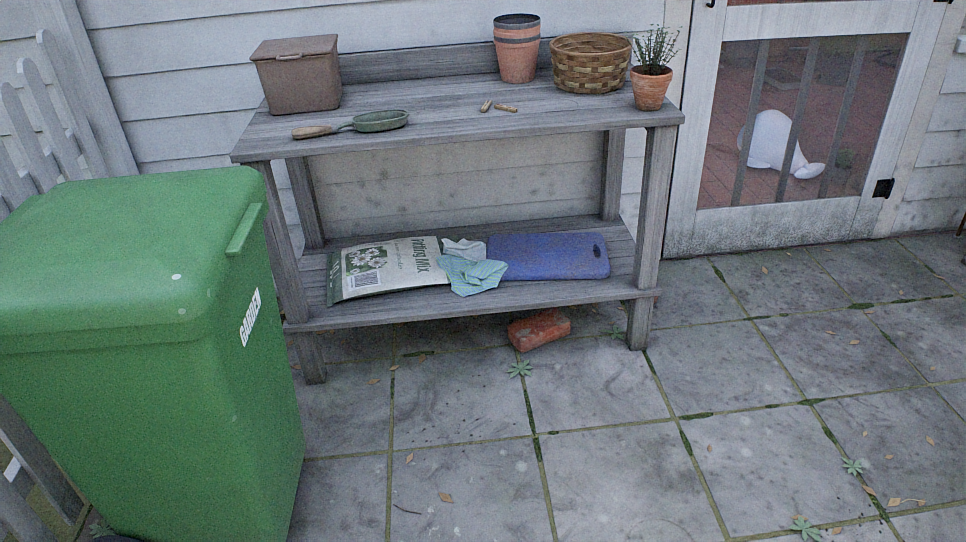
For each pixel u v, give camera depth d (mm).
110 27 1781
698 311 2195
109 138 1861
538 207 2286
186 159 2042
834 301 2200
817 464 1635
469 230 2233
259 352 1320
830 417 1764
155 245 1028
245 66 1891
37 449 1436
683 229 2390
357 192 2176
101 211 1143
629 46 1690
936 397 1799
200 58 1856
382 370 2028
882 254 2426
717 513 1538
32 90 1541
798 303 2202
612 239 2137
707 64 2020
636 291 1888
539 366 2008
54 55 1646
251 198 1225
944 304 2151
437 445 1765
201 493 1275
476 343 2116
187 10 1774
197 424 1139
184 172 1289
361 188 2169
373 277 1930
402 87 1860
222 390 1110
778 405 1815
